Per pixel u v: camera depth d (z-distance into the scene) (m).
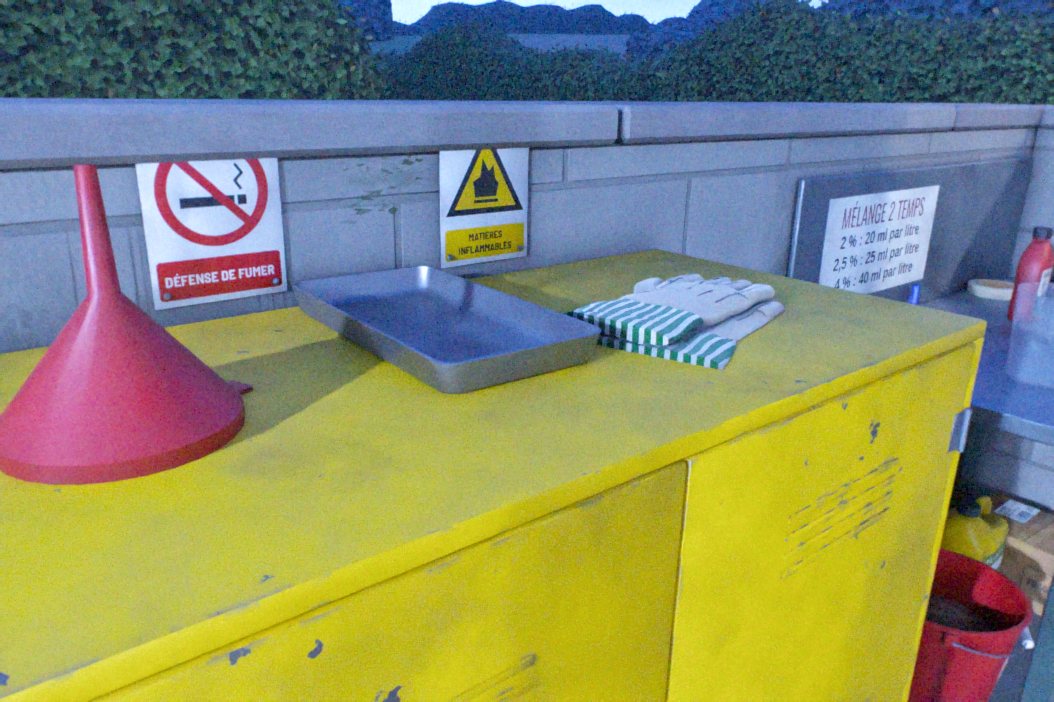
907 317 0.828
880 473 0.745
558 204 1.032
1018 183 1.928
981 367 1.355
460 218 0.937
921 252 1.692
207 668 0.349
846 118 1.385
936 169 1.639
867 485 0.737
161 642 0.333
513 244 0.998
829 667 0.792
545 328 0.721
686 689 0.622
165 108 0.702
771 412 0.597
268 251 0.799
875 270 1.584
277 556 0.390
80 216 0.474
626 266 1.038
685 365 0.671
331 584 0.381
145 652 0.330
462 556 0.431
